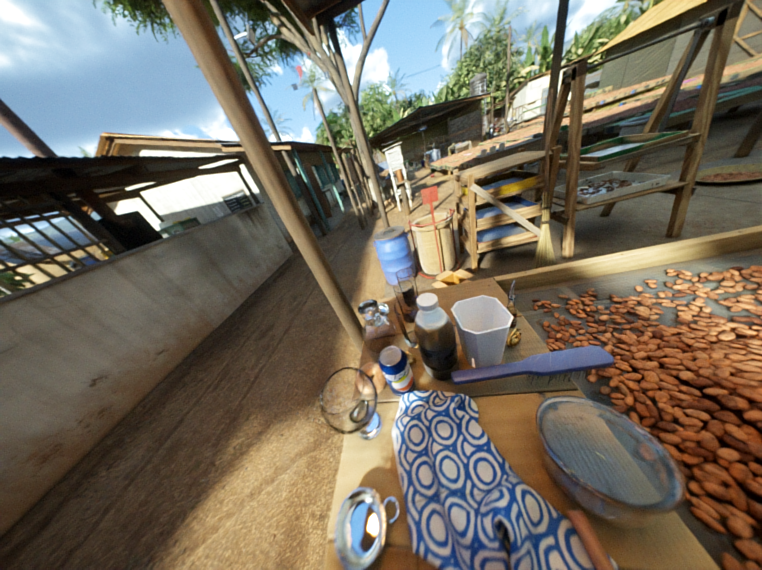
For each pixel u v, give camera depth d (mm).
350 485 351
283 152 4555
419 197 5987
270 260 4217
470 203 1739
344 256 3738
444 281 1658
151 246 2370
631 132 3398
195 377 2087
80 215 1930
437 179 7652
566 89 1514
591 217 2310
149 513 1164
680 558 217
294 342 2069
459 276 1606
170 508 1153
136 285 2178
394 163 4686
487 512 245
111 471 1469
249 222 3883
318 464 1111
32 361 1536
